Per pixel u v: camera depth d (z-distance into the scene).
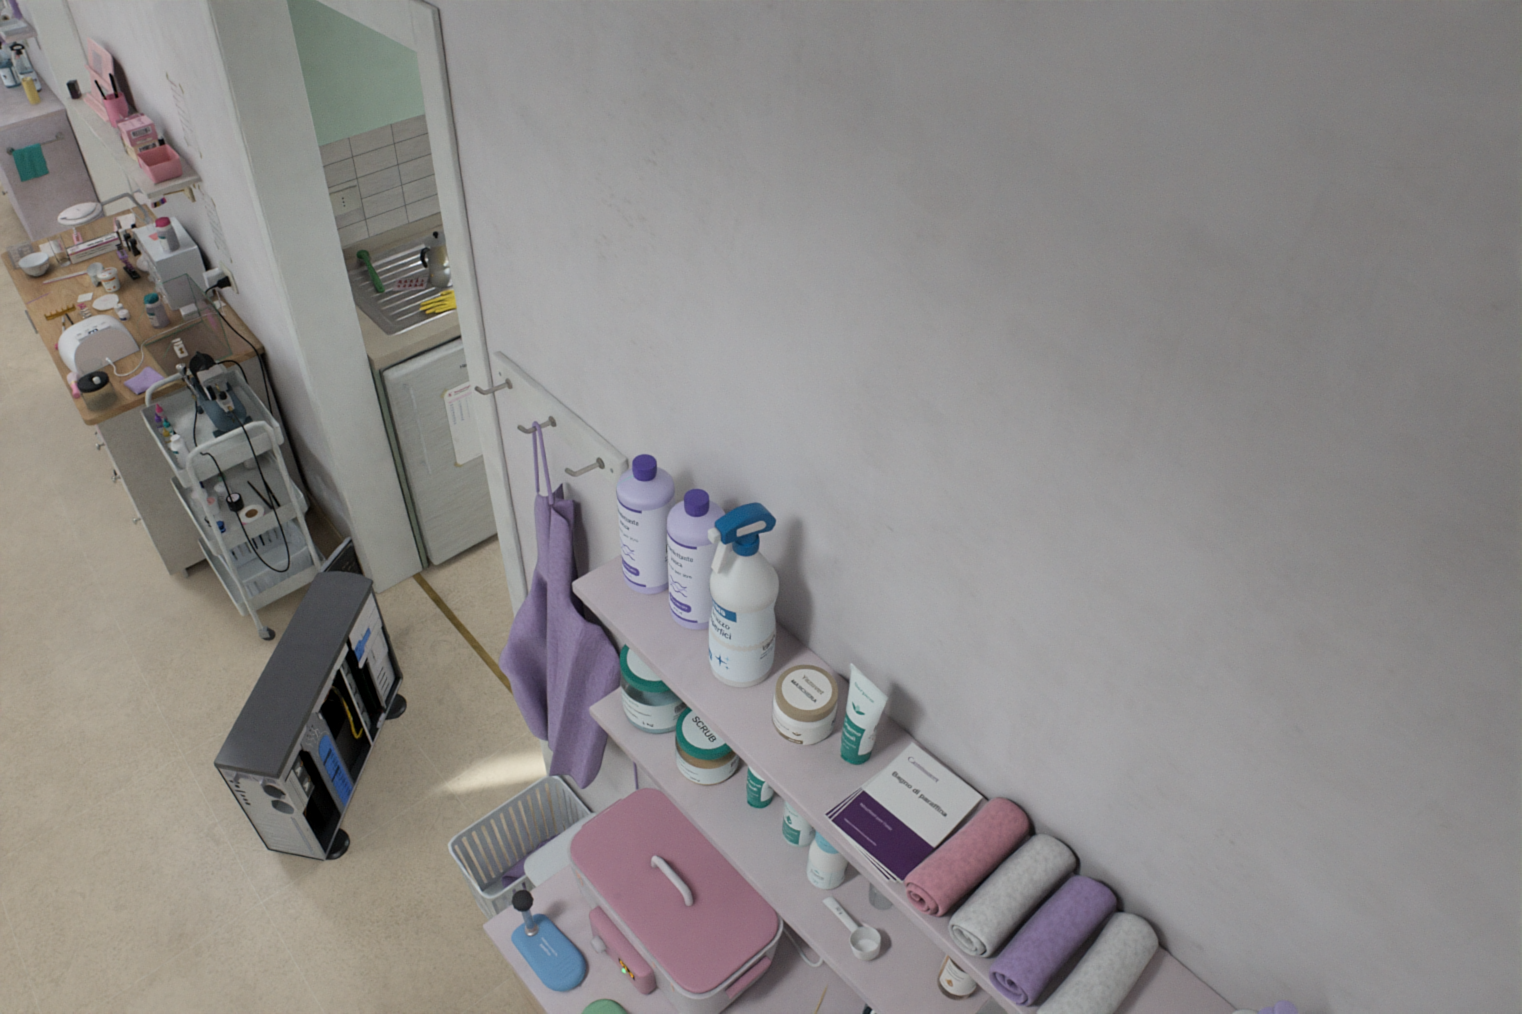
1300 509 0.697
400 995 2.428
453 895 2.637
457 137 1.453
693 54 0.979
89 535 3.561
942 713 1.160
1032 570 0.943
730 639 1.215
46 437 3.967
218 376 2.860
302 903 2.590
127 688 3.070
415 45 1.405
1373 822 0.757
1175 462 0.766
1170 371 0.734
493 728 3.038
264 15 2.185
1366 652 0.702
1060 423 0.839
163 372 3.054
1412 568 0.647
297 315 2.664
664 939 1.569
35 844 2.654
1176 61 0.622
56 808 2.742
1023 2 0.686
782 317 1.062
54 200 4.924
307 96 2.611
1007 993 0.990
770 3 0.870
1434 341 0.574
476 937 2.554
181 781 2.838
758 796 1.444
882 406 1.004
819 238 0.964
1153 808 0.953
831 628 1.263
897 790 1.155
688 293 1.175
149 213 3.846
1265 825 0.849
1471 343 0.557
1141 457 0.789
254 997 2.395
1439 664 0.659
